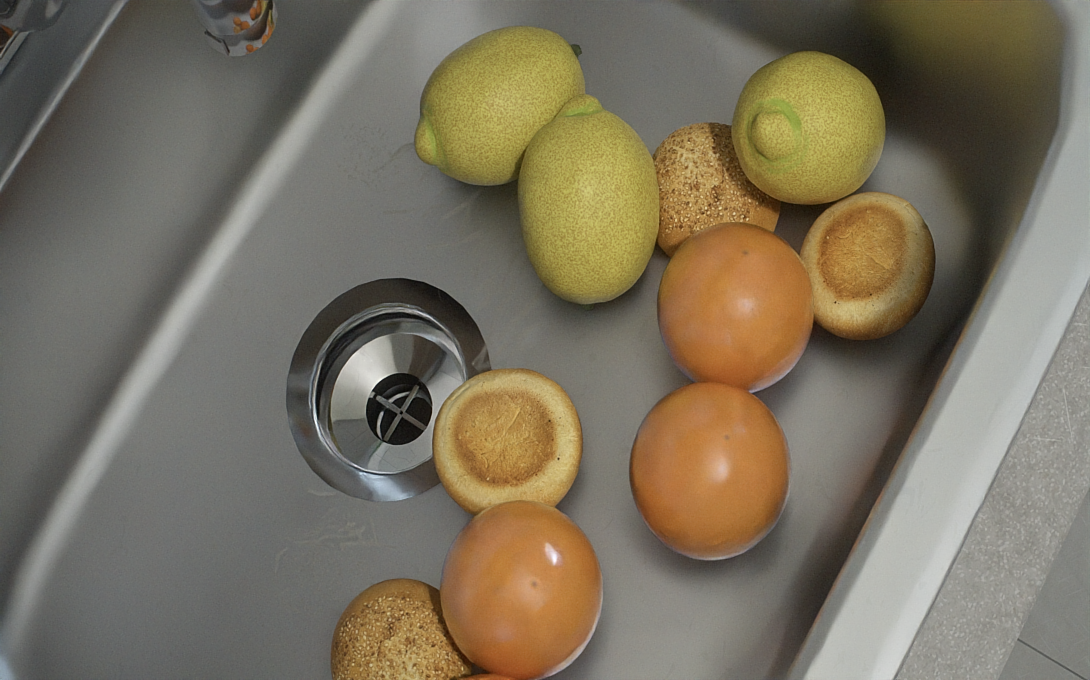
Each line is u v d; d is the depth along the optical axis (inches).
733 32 35.78
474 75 32.88
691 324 31.42
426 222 34.95
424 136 33.28
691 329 31.45
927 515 25.43
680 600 32.46
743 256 31.41
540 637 29.62
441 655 30.84
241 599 32.37
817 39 34.70
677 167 33.86
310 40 34.84
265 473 33.23
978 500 25.49
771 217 34.15
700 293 31.31
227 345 33.94
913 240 32.98
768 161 31.99
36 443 31.37
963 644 24.96
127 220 31.36
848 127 31.85
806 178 32.01
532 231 32.49
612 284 32.86
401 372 35.27
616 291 33.13
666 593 32.50
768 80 32.02
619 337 34.18
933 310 34.14
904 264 32.76
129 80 29.35
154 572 32.48
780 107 31.65
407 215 34.99
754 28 35.49
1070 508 25.62
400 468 34.45
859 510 32.58
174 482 33.06
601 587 30.82
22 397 30.31
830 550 32.47
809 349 34.07
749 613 32.31
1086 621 61.54
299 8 33.92
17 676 31.37
